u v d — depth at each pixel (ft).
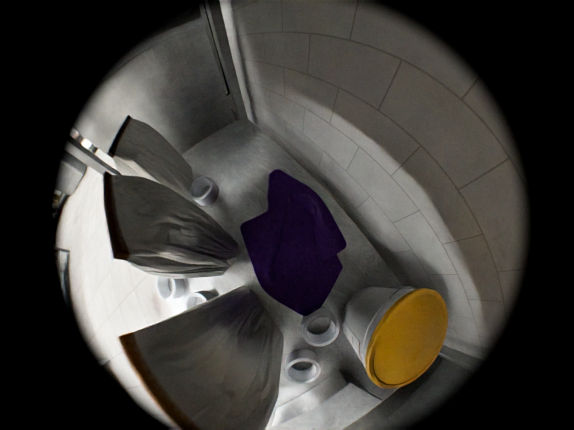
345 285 1.225
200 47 0.802
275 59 0.777
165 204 0.577
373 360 0.493
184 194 1.291
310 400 0.704
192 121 1.754
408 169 0.673
